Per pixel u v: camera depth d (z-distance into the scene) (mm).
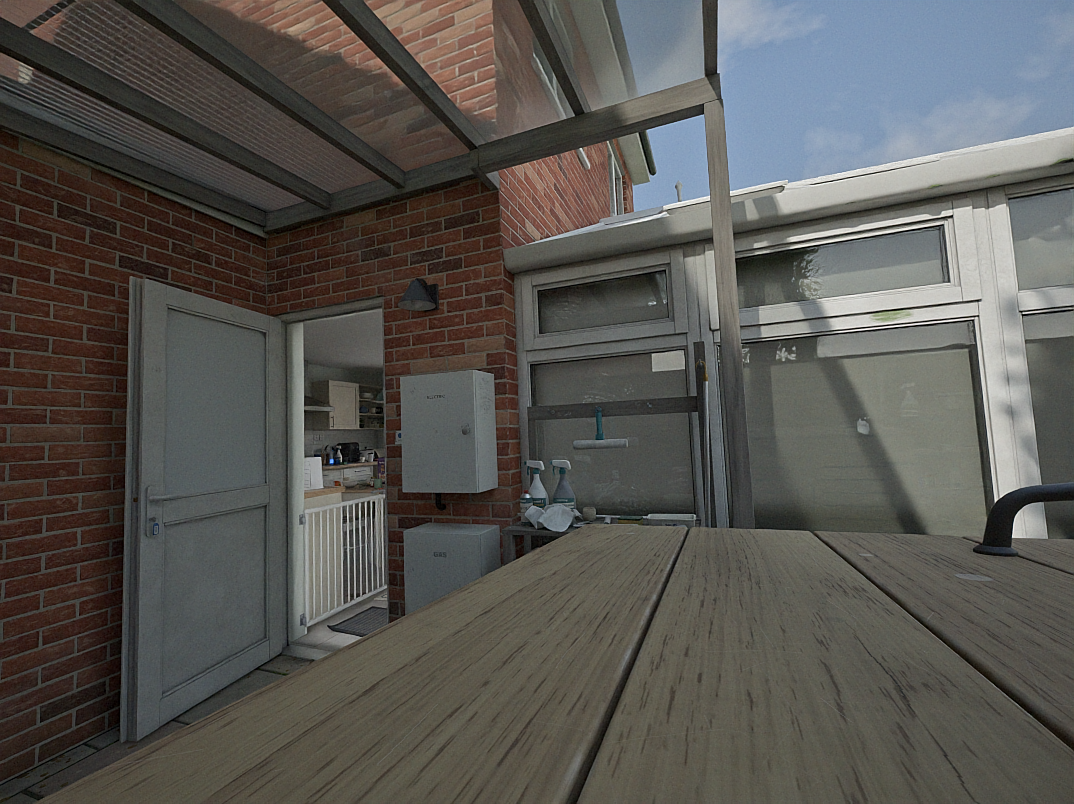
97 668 2019
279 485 2761
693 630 173
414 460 2188
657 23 1641
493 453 2227
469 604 209
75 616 1963
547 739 107
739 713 116
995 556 285
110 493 2104
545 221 2985
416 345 2476
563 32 1672
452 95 1958
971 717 113
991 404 1690
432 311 2446
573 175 3730
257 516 2619
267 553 2652
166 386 2147
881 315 1826
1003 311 1691
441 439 2140
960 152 2277
